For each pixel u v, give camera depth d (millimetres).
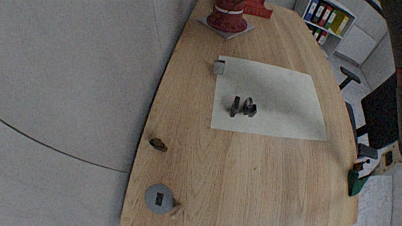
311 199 286
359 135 659
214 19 630
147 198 302
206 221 280
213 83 479
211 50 563
